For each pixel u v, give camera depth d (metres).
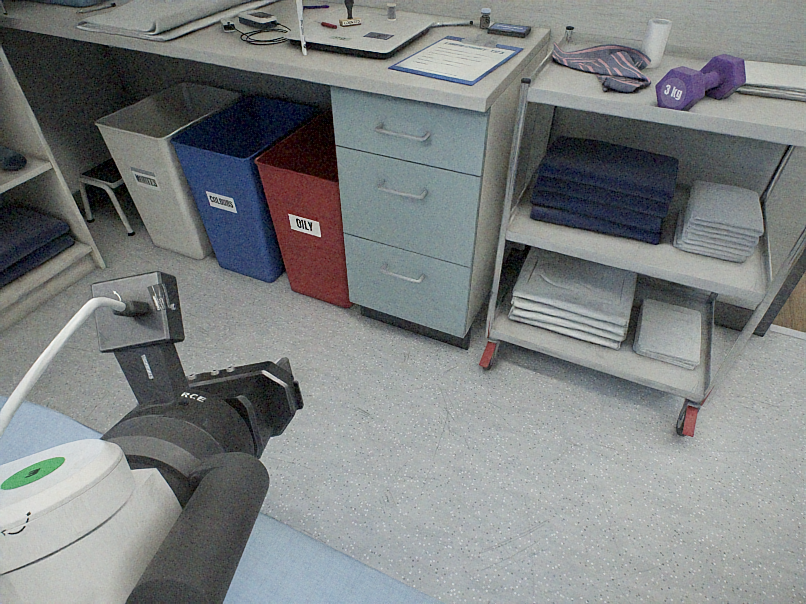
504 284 2.085
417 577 1.267
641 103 1.158
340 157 1.459
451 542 1.329
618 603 1.225
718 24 1.391
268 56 1.365
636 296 1.820
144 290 0.308
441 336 1.833
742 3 1.344
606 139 1.691
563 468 1.484
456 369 1.756
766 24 1.349
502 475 1.467
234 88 2.208
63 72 2.216
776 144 1.500
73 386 1.699
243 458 0.284
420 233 1.502
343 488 1.438
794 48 1.355
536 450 1.527
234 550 0.230
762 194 1.516
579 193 1.396
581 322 1.613
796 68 1.243
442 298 1.622
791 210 1.588
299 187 1.665
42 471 0.219
